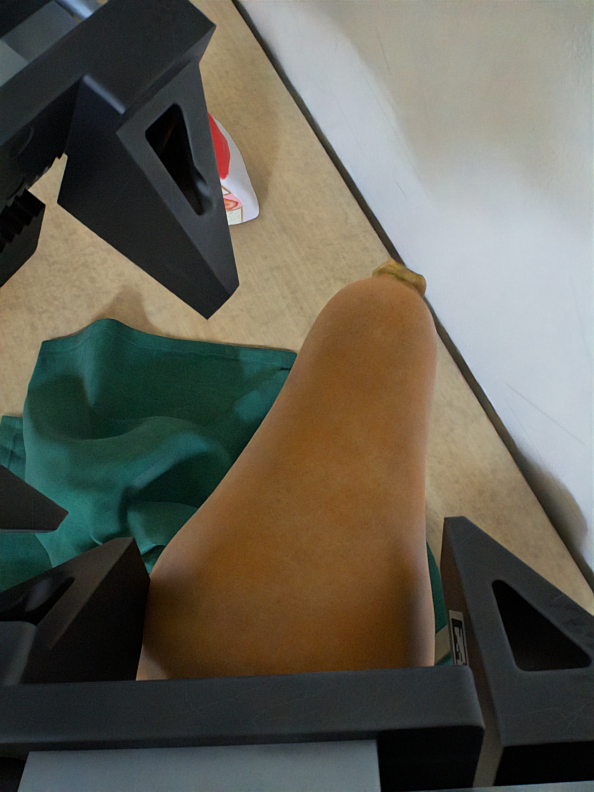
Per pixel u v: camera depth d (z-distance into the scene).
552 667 0.108
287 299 0.463
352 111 0.495
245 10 0.605
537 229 0.359
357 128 0.497
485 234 0.402
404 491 0.134
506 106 0.348
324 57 0.504
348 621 0.118
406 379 0.140
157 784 0.068
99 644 0.106
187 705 0.072
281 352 0.442
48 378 0.406
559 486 0.421
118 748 0.071
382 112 0.458
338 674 0.073
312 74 0.531
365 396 0.137
